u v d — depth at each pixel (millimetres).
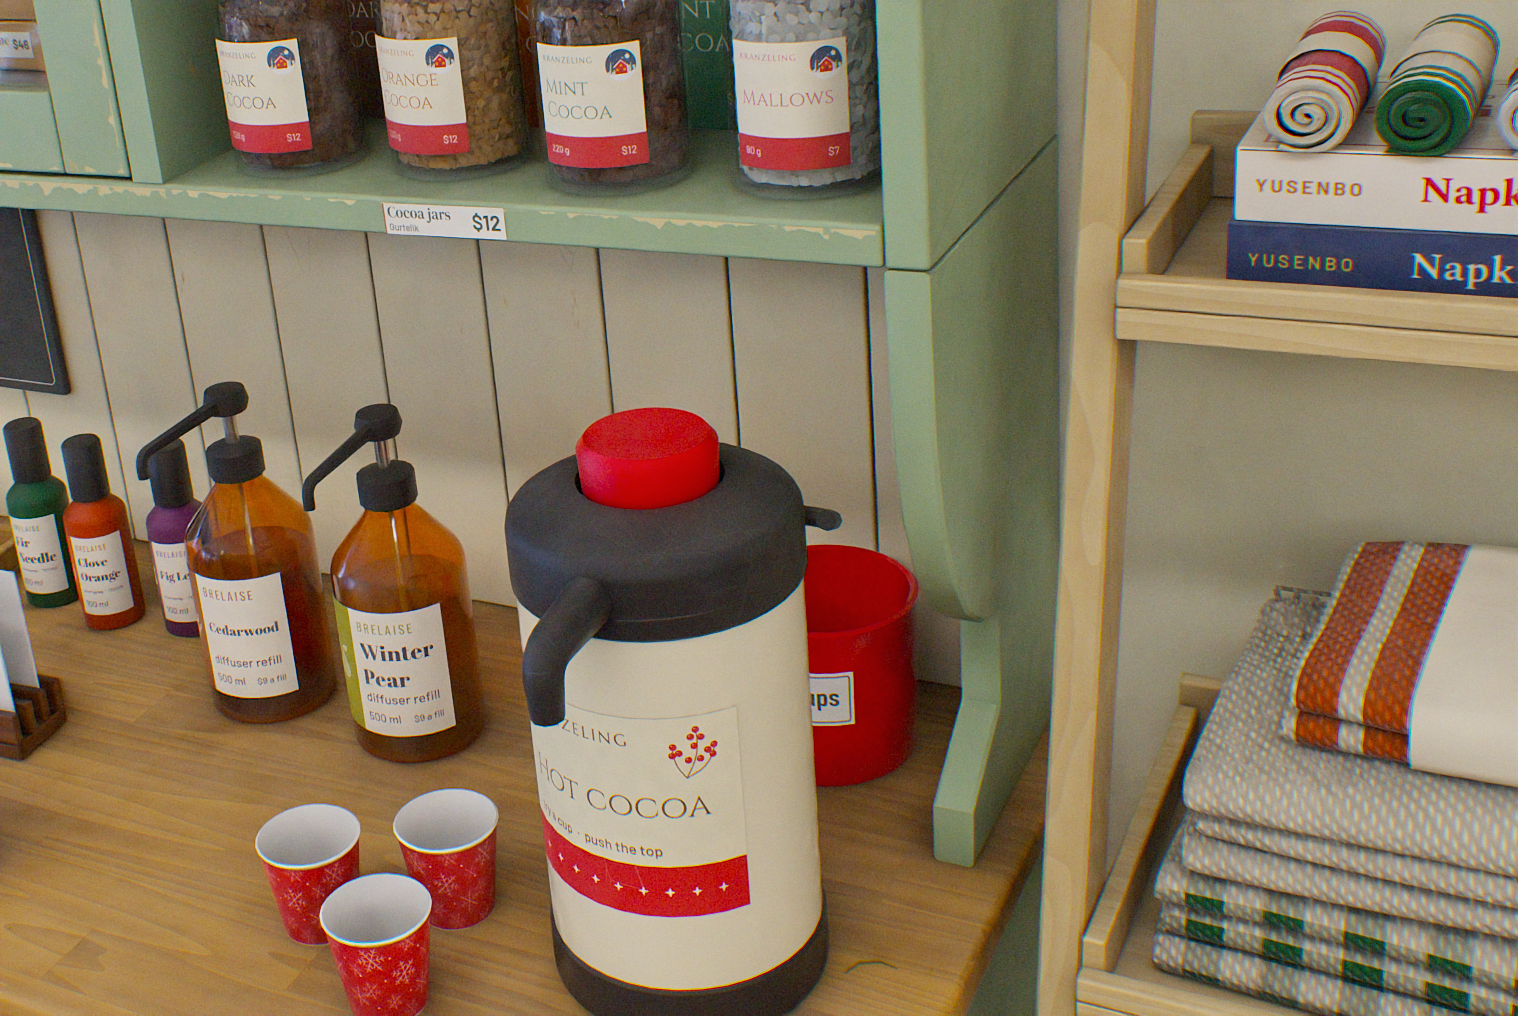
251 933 1089
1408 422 1058
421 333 1348
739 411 1241
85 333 1518
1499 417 1033
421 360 1357
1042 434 1111
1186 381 1112
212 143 1160
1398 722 906
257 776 1236
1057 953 989
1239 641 1154
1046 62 1045
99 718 1325
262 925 1095
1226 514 1129
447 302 1327
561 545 897
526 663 851
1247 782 932
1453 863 885
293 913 1064
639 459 897
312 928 1066
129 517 1572
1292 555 1118
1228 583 1144
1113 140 909
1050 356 1110
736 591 882
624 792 921
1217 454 1119
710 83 1078
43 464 1457
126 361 1507
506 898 1091
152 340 1484
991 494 1029
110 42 1104
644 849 929
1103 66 906
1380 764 923
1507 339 828
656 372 1261
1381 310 849
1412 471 1066
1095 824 982
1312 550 1111
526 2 1110
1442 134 837
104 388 1531
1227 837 945
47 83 1195
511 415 1335
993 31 955
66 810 1226
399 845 1149
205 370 1467
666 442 914
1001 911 1038
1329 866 926
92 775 1260
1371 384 1060
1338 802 910
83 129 1140
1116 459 947
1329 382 1071
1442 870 891
